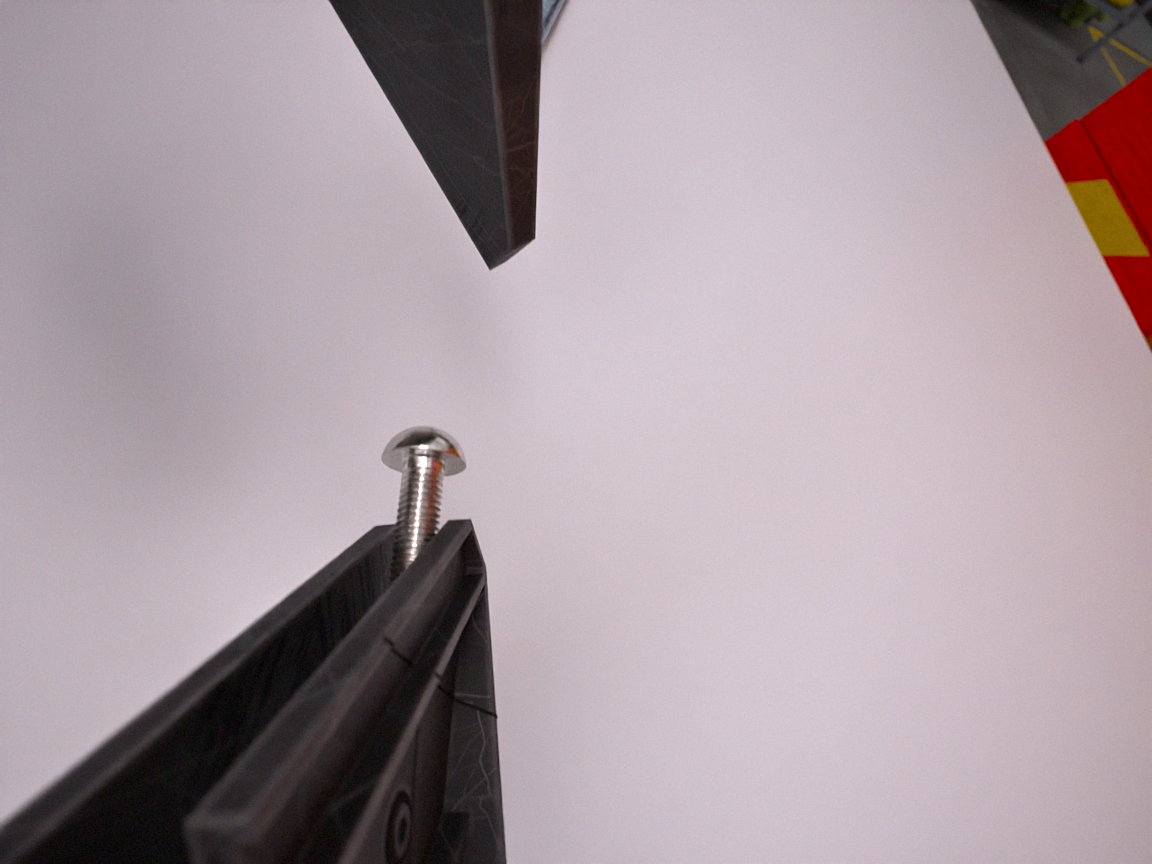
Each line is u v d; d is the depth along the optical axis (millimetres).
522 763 172
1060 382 392
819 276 325
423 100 102
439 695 88
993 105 537
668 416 244
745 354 277
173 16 219
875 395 306
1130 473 385
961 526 294
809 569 244
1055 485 343
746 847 190
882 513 275
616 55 325
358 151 230
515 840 164
